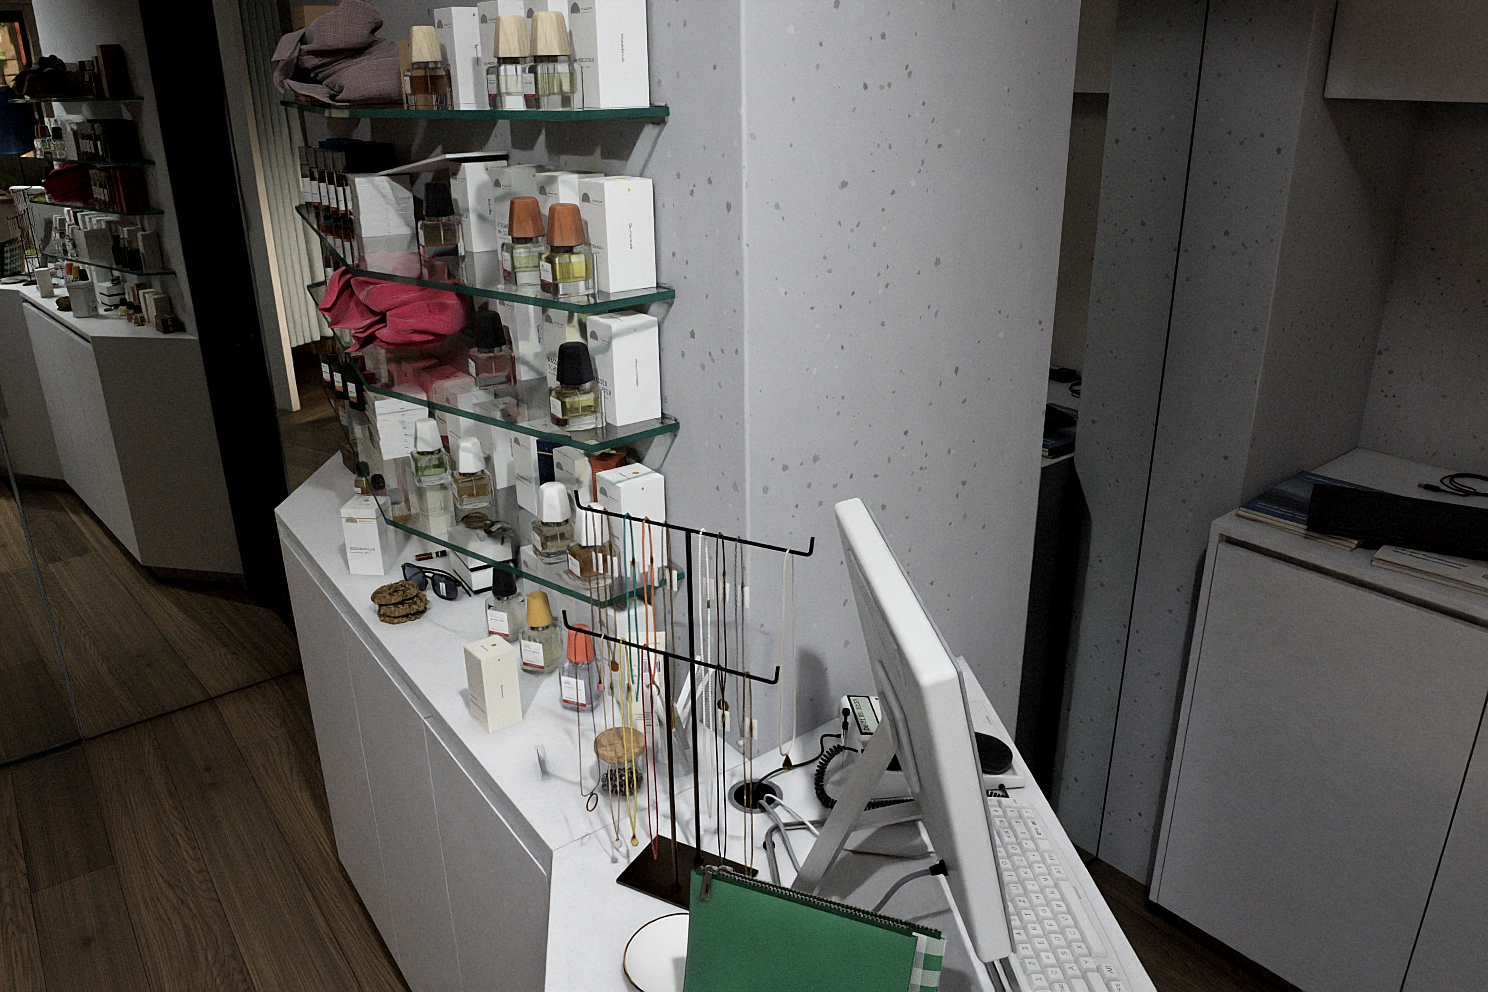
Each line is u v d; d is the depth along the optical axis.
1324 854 1.982
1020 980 0.991
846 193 1.204
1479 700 1.706
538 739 1.412
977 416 1.468
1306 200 1.913
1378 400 2.331
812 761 1.355
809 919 0.889
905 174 1.255
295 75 1.623
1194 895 2.235
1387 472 2.235
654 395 1.324
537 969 1.364
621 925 1.100
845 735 1.319
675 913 1.115
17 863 2.570
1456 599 1.700
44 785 2.861
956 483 1.479
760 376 1.198
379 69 1.568
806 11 1.100
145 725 3.132
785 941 0.897
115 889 2.489
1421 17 1.696
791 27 1.094
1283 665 1.962
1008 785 1.295
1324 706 1.917
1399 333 2.265
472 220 1.529
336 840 2.462
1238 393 2.023
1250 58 1.857
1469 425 2.199
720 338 1.209
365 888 2.287
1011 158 1.366
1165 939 2.313
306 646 2.212
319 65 1.573
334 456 2.468
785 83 1.109
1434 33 1.687
